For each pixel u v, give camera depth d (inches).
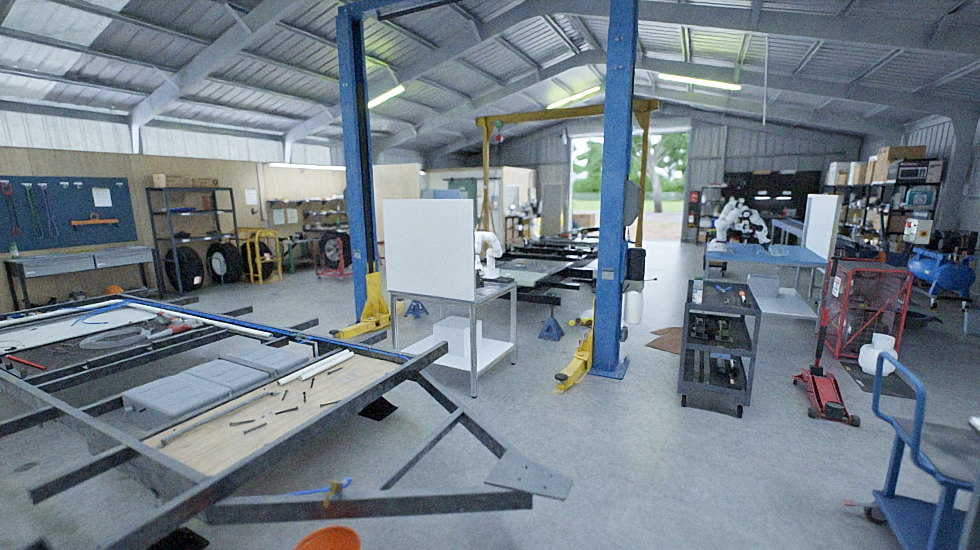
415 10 173.13
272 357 123.23
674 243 538.87
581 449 111.72
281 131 374.66
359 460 107.96
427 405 135.55
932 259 246.53
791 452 109.42
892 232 287.90
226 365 117.75
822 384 134.25
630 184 143.89
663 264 387.81
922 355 171.71
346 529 73.67
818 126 449.37
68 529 86.16
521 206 524.40
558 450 111.39
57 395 144.20
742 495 94.23
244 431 87.12
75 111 251.68
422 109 407.15
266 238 360.52
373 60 285.51
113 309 184.20
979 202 252.64
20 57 201.61
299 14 220.31
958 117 259.61
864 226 330.00
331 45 252.98
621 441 115.09
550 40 325.01
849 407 131.56
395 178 406.68
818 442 113.59
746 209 215.83
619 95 139.13
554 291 287.62
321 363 120.39
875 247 200.82
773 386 146.18
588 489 96.70
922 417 65.78
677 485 97.69
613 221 147.39
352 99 190.47
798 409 130.74
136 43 211.26
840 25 192.61
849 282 162.58
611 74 139.09
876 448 110.63
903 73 248.74
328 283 319.70
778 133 478.78
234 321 157.06
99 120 260.22
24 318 164.17
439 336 154.69
